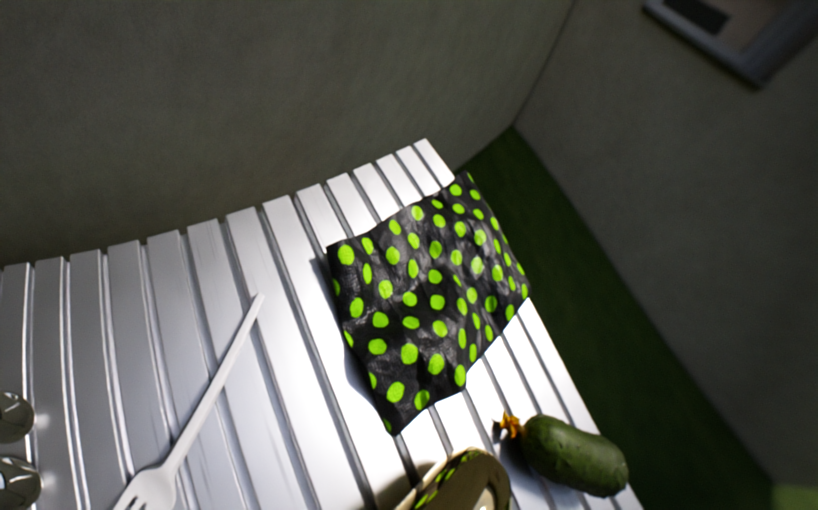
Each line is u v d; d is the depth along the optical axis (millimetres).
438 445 134
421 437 142
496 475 74
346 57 453
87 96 320
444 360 161
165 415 164
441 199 293
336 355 197
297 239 269
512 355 168
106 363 182
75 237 460
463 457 98
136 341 197
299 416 167
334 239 269
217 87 391
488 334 182
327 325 214
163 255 250
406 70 547
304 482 139
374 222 282
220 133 445
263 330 212
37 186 362
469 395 155
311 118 511
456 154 1160
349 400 172
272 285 238
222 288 234
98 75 311
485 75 788
